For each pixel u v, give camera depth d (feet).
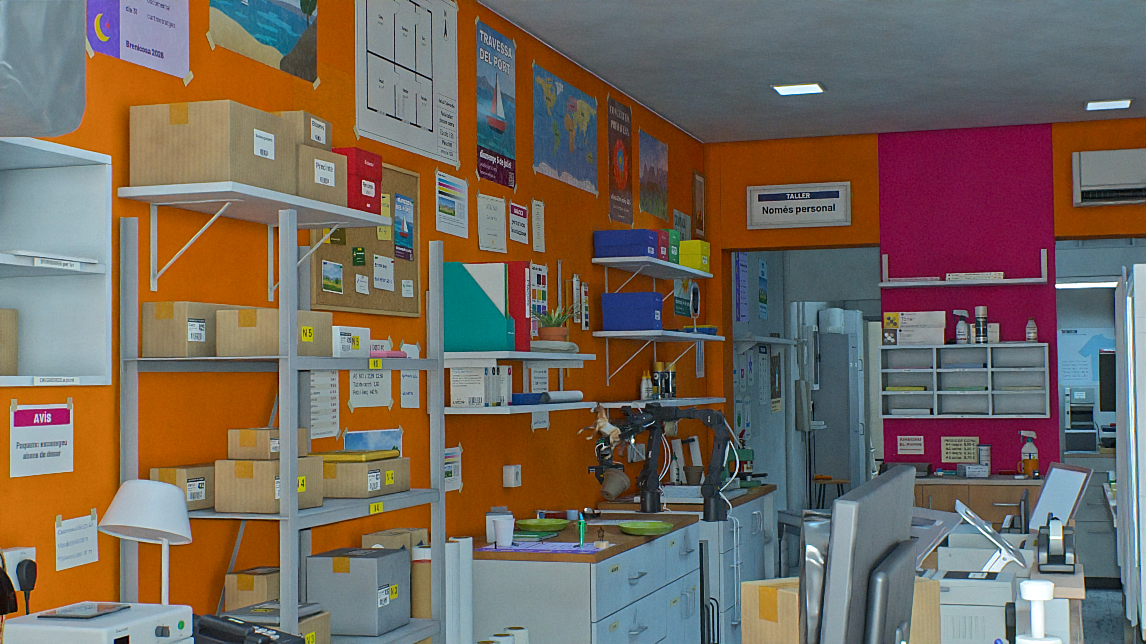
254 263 13.561
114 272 11.560
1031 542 12.772
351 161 13.428
